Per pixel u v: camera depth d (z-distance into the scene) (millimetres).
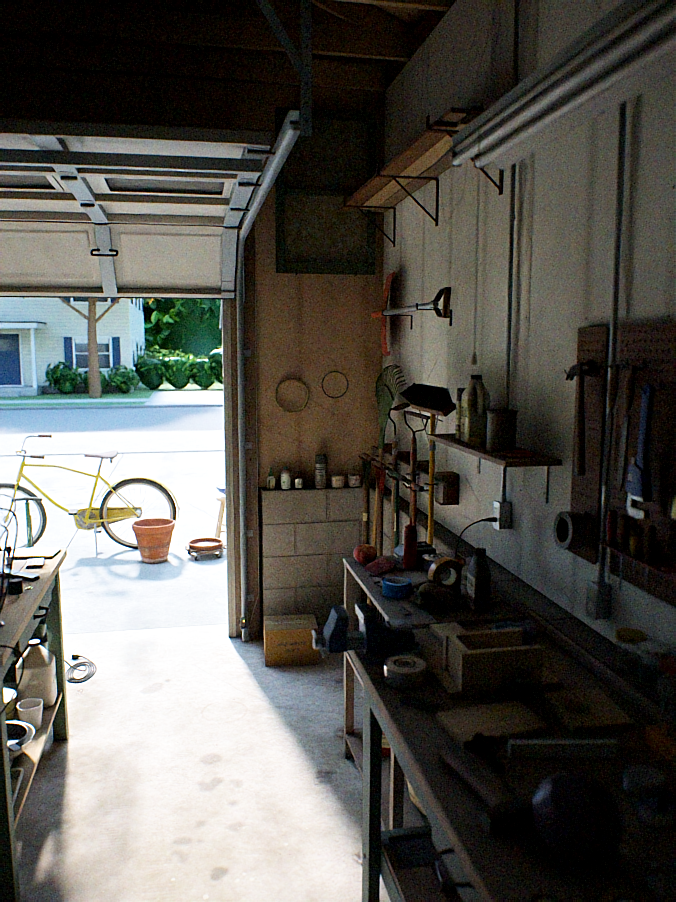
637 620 2014
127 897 2390
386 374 4163
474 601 2476
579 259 2267
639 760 1579
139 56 4063
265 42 3731
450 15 3284
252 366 4414
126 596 5368
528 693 1844
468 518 3241
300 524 4538
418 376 3893
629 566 2005
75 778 3067
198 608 5127
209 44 3698
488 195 2935
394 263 4284
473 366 3141
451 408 3057
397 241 4211
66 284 4134
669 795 1450
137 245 3974
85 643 4499
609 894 1154
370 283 4525
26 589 2772
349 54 3829
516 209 2691
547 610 2415
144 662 4232
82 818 2801
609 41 1219
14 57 3941
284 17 4239
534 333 2578
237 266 4203
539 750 1592
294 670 4137
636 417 1958
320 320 4495
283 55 4266
